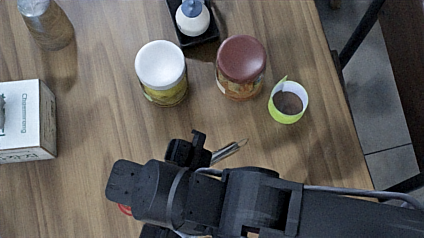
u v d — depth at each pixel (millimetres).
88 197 876
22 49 950
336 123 916
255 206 462
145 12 973
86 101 923
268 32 963
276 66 945
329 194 470
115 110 919
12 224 863
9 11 971
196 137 647
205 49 953
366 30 1109
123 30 962
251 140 906
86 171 888
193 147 648
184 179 507
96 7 975
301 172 891
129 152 898
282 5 979
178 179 492
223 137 907
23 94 835
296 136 909
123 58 947
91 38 957
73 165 891
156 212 492
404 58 933
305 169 893
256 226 457
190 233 530
